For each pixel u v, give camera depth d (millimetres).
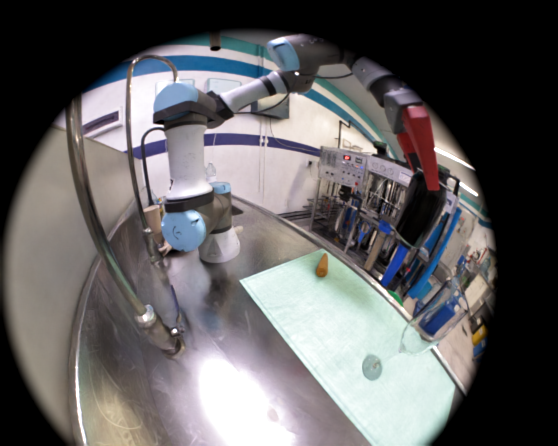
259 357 246
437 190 61
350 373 202
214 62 377
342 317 296
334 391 183
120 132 568
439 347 645
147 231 370
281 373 222
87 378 66
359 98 826
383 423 103
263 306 326
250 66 497
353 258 1682
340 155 1194
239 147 1251
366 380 183
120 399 95
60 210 86
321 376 208
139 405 122
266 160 1482
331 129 1421
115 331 171
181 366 225
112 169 289
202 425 149
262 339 272
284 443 126
